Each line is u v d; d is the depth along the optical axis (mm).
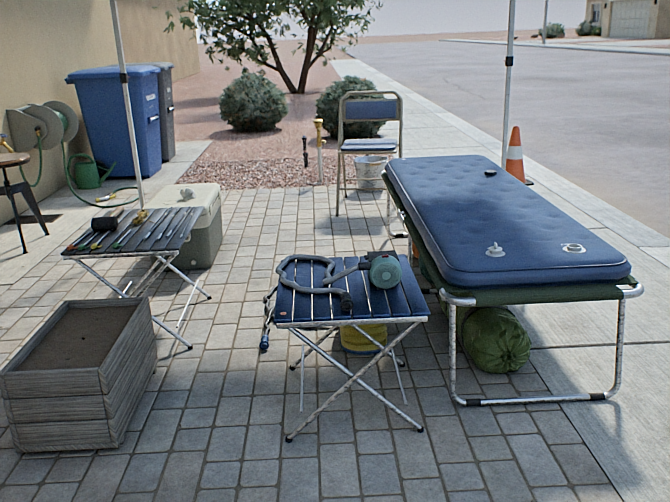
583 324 2611
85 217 4522
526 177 5133
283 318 1779
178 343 2606
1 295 3179
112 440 1907
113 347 1955
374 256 1997
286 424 2030
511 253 2011
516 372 2276
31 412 1867
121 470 1847
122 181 5623
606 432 1923
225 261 3519
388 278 1921
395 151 4095
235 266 3441
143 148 5566
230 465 1848
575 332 2547
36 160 5012
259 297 3019
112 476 1823
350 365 2372
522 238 2146
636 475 1736
